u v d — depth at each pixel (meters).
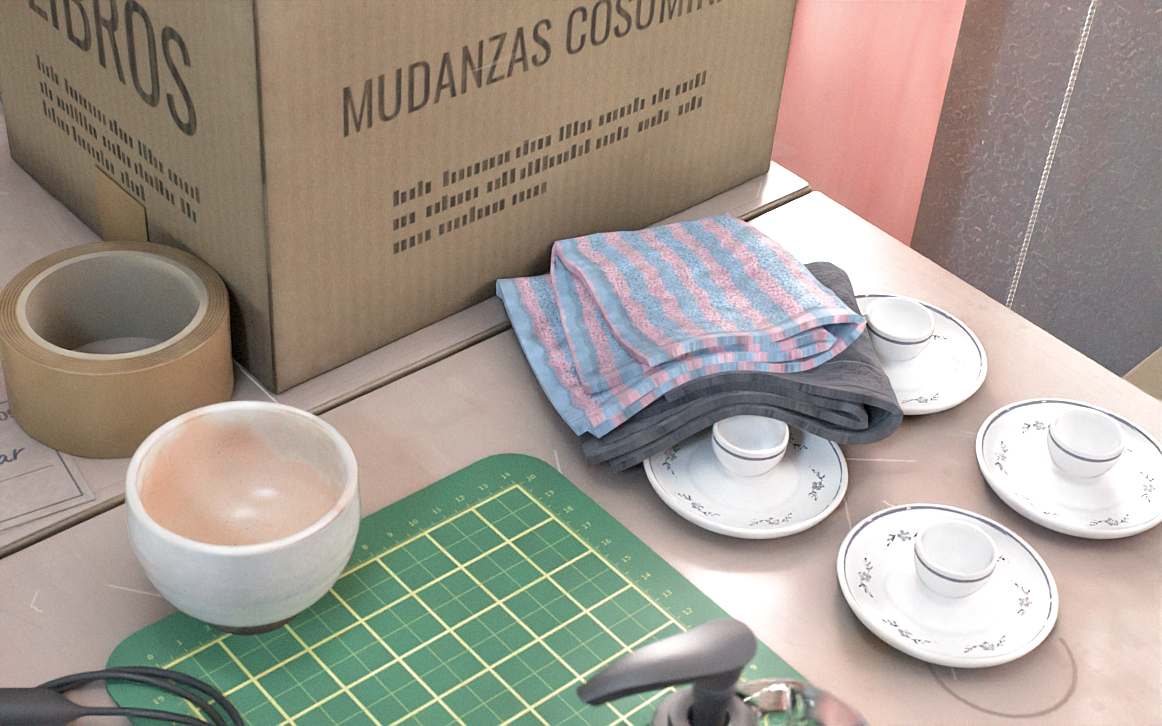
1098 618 0.716
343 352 0.806
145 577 0.696
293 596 0.637
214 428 0.681
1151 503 0.765
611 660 0.674
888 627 0.694
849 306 0.815
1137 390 0.841
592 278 0.832
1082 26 1.102
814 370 0.779
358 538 0.719
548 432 0.784
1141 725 0.671
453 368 0.817
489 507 0.739
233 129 0.718
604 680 0.432
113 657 0.658
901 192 1.052
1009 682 0.684
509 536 0.726
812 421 0.756
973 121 1.200
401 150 0.764
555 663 0.671
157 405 0.739
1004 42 1.154
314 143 0.725
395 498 0.743
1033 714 0.672
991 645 0.691
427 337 0.834
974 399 0.826
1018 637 0.694
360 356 0.817
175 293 0.795
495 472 0.757
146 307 0.807
